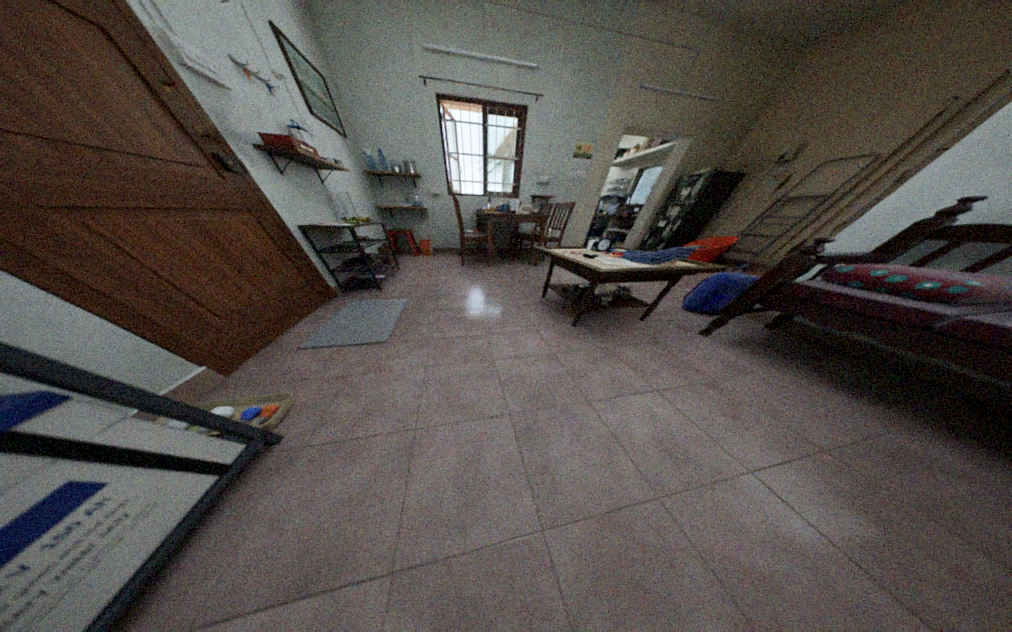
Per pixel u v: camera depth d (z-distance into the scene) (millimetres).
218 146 825
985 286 579
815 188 2310
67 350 461
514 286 1811
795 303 815
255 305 904
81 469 279
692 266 913
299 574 355
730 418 663
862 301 680
